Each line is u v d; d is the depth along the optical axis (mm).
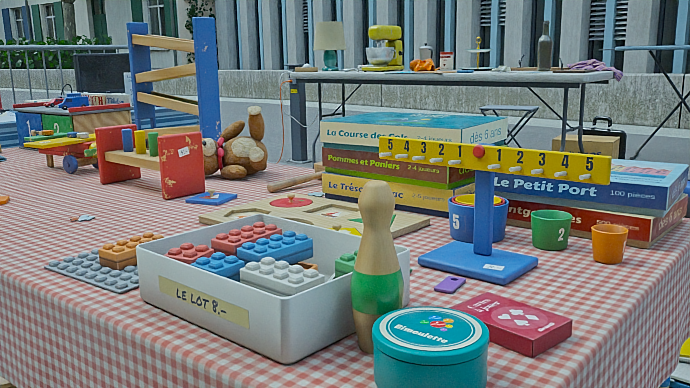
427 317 520
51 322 728
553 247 831
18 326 787
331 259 731
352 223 943
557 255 816
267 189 1220
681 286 835
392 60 4580
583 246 851
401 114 1188
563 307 652
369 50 4415
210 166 1350
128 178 1360
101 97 1846
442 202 1003
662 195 812
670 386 1897
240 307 564
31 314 758
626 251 827
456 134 962
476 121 1048
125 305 679
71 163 1437
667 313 785
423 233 927
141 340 608
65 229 986
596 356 567
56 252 869
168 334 607
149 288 669
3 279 794
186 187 1194
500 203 868
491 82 3744
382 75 4176
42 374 764
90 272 759
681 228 927
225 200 1141
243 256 682
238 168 1329
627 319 638
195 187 1209
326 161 1142
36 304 745
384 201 530
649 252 821
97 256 836
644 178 854
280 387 507
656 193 815
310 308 545
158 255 645
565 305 657
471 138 988
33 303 750
